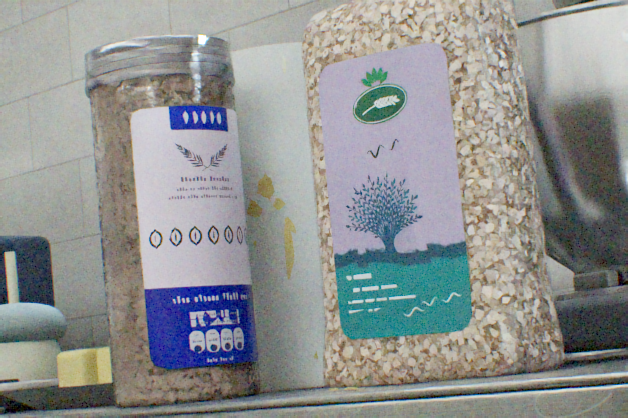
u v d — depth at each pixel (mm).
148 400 763
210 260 771
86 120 1925
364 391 635
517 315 684
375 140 721
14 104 2038
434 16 709
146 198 769
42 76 1993
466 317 687
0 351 1326
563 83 820
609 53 809
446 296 694
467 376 690
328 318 742
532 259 697
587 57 813
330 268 742
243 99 858
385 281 716
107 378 934
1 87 2060
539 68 830
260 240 847
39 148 1997
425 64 705
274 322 840
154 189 769
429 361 701
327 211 743
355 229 729
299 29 1656
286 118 852
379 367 719
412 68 709
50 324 1338
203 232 771
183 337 762
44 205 1988
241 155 856
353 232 730
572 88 817
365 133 725
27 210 2015
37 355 1331
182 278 765
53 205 1974
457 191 693
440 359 696
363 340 726
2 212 2057
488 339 680
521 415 574
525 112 717
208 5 1761
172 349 761
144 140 772
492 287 683
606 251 847
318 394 665
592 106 812
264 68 855
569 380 559
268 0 1690
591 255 856
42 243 1694
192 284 765
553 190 837
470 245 689
